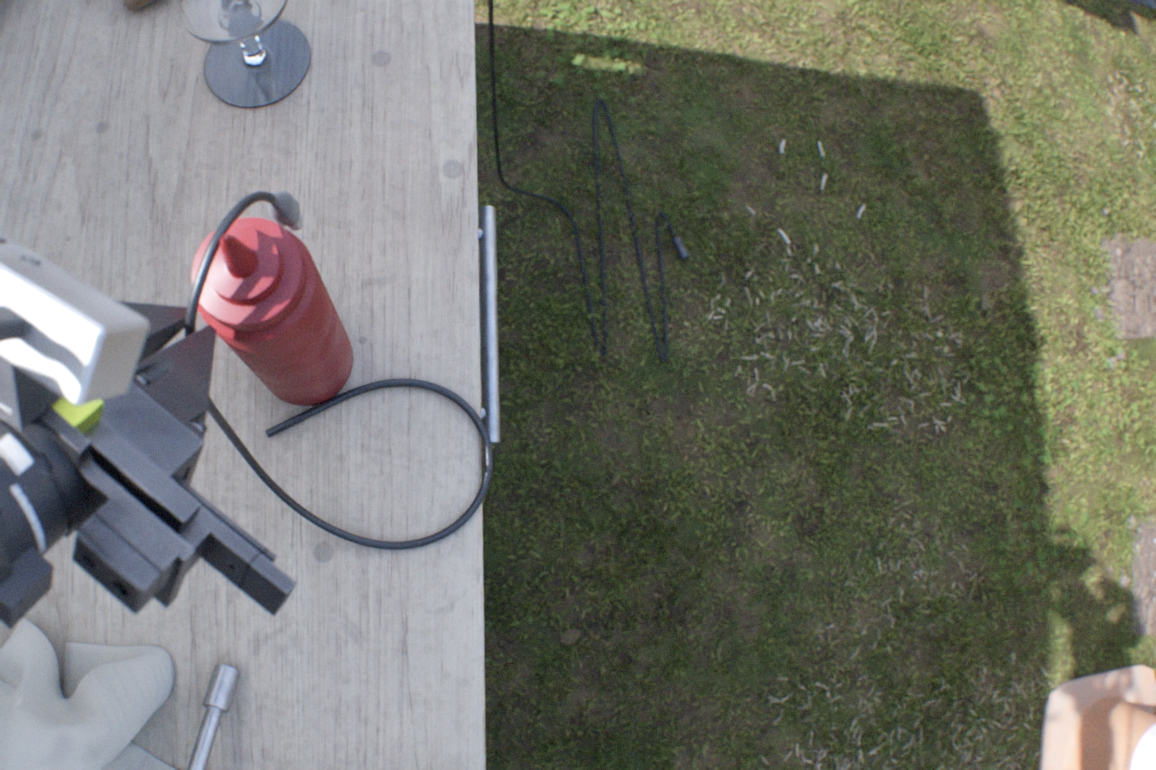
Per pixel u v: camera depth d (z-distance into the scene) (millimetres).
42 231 603
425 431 581
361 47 624
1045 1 1600
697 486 1437
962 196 1516
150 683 537
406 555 569
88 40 628
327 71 621
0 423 313
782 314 1483
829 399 1461
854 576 1415
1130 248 1508
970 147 1535
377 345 590
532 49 1558
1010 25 1584
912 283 1493
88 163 611
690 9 1574
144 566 312
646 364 1469
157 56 624
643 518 1425
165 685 546
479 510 574
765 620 1405
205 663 558
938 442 1449
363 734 552
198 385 376
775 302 1483
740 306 1485
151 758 547
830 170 1525
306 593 566
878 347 1475
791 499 1435
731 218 1509
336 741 551
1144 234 1515
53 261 600
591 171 1518
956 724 1374
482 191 1515
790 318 1479
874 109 1545
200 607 564
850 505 1433
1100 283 1486
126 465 332
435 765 549
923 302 1487
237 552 344
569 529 1426
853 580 1414
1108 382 1466
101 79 622
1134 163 1541
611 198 1513
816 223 1506
